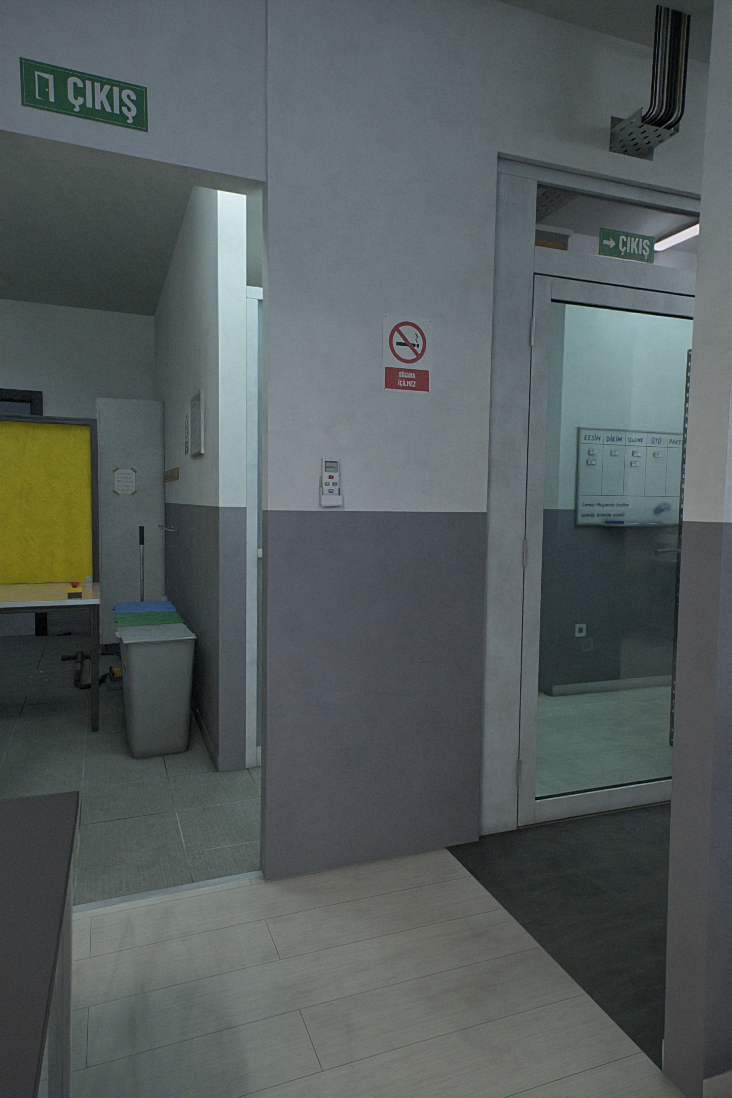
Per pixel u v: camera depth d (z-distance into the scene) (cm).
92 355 615.7
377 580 232.3
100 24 194.3
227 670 312.1
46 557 427.0
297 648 223.9
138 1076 150.8
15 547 420.4
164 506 556.0
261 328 309.2
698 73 264.4
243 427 307.0
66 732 364.9
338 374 222.4
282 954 189.8
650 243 268.7
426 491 236.5
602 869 236.1
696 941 144.4
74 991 175.8
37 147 196.3
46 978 73.6
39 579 424.8
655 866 239.0
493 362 245.6
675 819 148.8
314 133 214.3
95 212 406.5
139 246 458.7
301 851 229.4
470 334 238.3
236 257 300.9
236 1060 154.9
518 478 252.8
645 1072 154.0
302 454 220.0
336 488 222.4
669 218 404.0
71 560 432.0
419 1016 168.2
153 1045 158.9
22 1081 61.1
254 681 316.9
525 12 237.0
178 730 334.8
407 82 223.9
